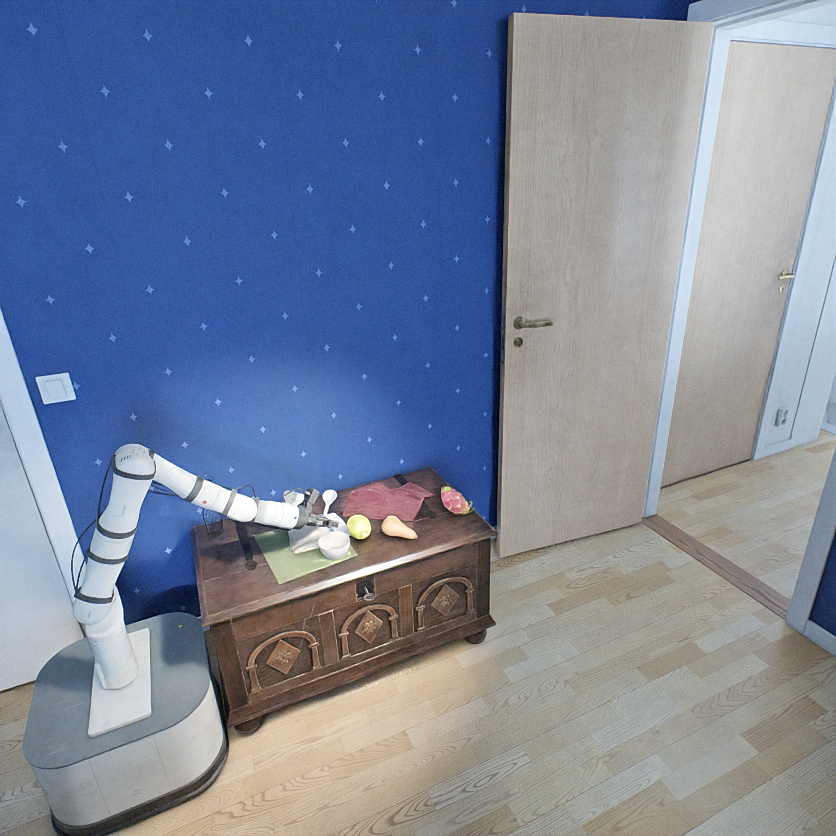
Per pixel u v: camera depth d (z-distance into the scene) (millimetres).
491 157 2017
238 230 1756
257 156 1706
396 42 1756
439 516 1983
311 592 1664
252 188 1731
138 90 1530
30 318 1610
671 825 1492
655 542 2618
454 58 1845
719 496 2962
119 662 1564
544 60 1802
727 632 2100
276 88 1664
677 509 2863
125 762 1466
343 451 2187
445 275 2105
